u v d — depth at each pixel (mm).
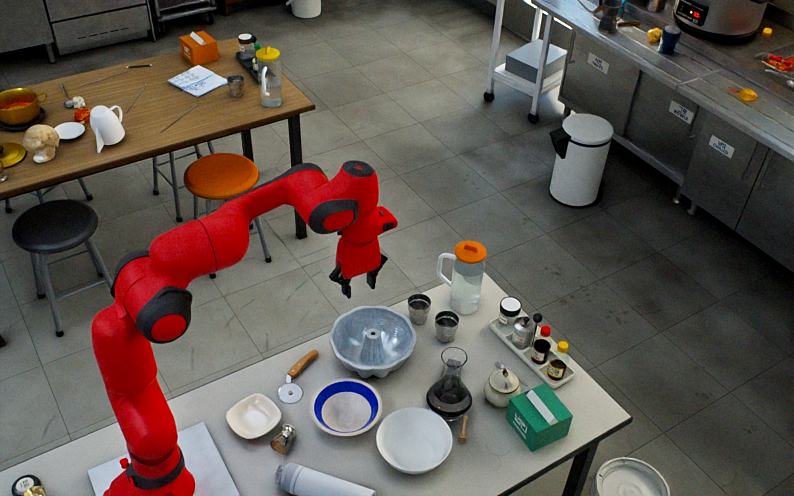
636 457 3048
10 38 4784
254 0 5781
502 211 4147
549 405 2145
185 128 3221
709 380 3353
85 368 3243
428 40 5550
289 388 2250
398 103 4903
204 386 2250
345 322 2352
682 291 3756
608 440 3100
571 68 4564
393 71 5198
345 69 5188
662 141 4194
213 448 2078
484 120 4803
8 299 3510
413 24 5725
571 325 3555
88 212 3243
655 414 3206
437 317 2409
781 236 3665
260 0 5807
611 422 2224
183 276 1524
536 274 3796
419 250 3886
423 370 2332
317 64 5220
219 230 1533
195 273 1533
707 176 3914
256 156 4411
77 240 3128
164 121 3252
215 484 1999
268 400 2188
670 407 3236
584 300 3679
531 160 4509
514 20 5675
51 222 3189
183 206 4053
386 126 4702
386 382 2292
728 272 3873
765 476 3011
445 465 2094
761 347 3510
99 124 3003
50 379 3192
